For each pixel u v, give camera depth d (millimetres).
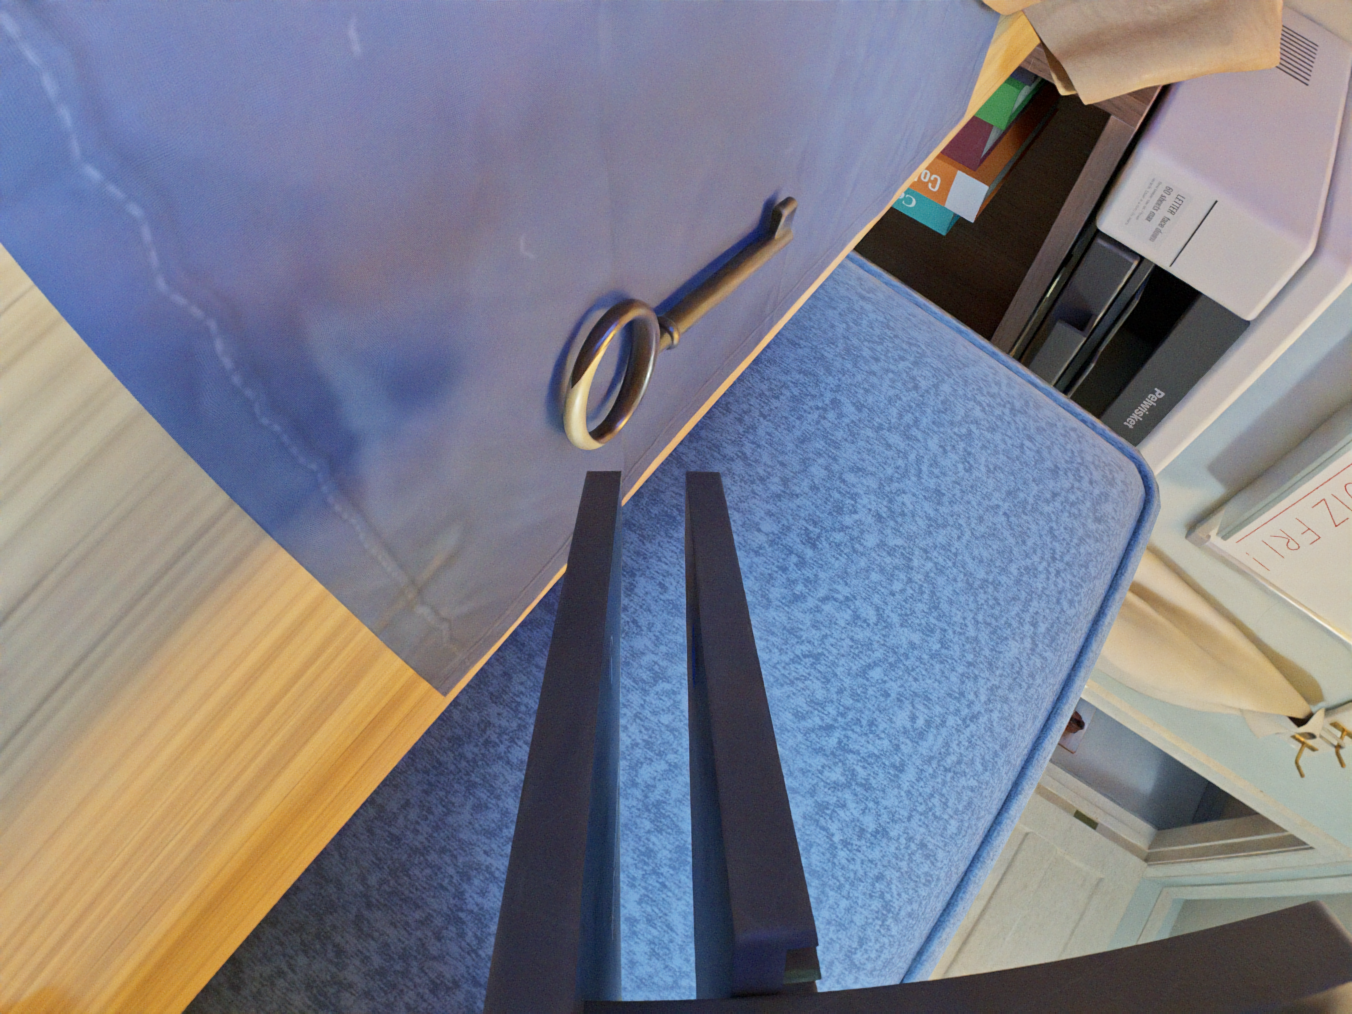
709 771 61
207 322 73
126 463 74
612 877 73
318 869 201
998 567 285
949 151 627
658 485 279
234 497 90
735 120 147
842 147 207
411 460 121
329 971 187
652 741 237
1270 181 440
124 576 80
